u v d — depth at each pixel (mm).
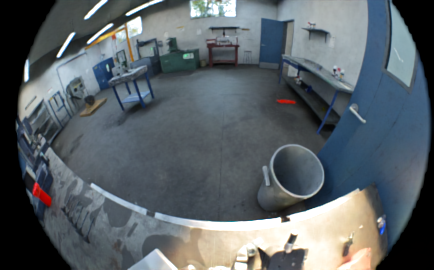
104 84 4492
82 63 2870
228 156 1460
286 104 2360
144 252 158
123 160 1361
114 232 172
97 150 1449
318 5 1287
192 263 162
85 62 3068
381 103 237
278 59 4259
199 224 285
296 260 61
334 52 1469
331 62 1643
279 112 2138
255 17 3716
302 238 187
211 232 234
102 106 2894
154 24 3764
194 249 194
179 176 1252
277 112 2138
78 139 1632
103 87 4602
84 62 2994
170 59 4277
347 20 789
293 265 58
